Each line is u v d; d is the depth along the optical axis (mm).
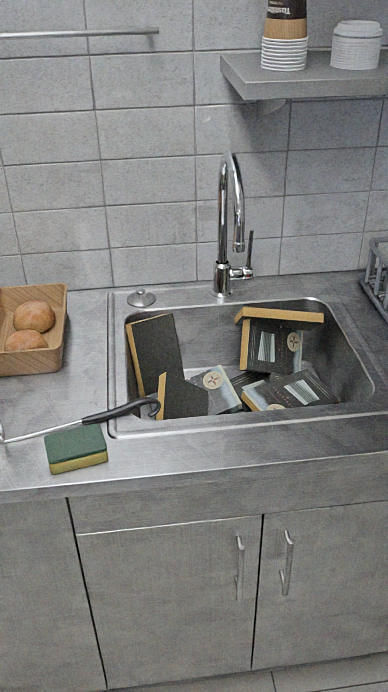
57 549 1098
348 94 1000
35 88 1177
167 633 1308
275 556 1194
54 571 1134
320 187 1372
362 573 1268
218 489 1058
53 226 1346
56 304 1364
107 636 1286
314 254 1470
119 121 1234
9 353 1129
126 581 1180
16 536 1064
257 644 1383
